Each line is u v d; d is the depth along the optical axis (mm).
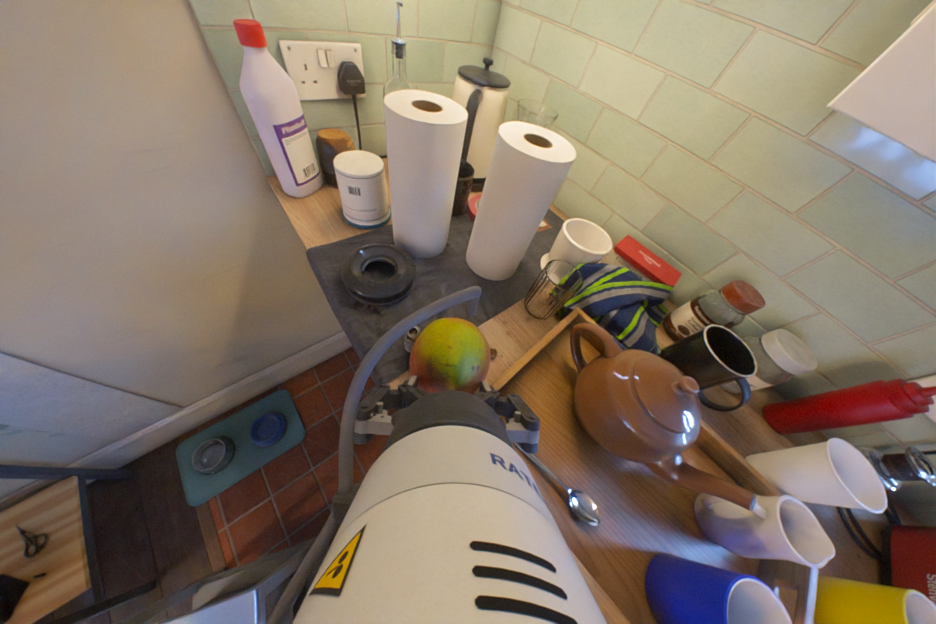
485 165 599
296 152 439
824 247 344
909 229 279
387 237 488
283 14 367
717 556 286
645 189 495
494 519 55
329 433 1043
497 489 67
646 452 256
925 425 325
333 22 408
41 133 300
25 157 303
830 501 278
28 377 477
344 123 536
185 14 313
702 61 359
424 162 321
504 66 606
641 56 410
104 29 279
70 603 630
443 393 145
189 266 552
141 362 637
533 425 173
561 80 523
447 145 313
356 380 99
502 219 365
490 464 78
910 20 222
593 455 328
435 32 510
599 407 281
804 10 272
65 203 361
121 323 539
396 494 65
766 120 338
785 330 385
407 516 56
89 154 344
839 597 256
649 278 472
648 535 287
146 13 291
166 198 443
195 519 811
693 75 373
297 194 493
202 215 499
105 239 424
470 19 530
